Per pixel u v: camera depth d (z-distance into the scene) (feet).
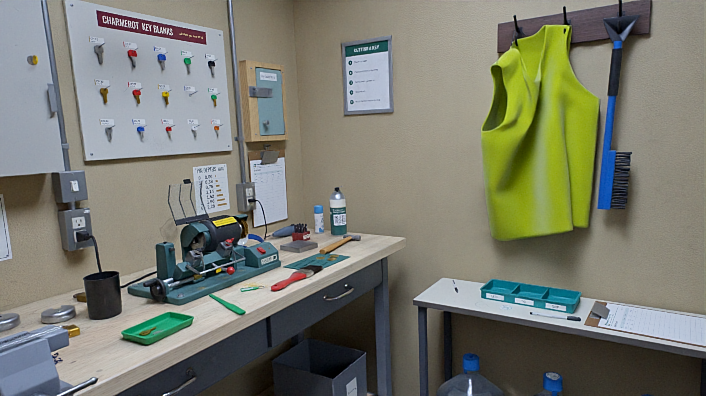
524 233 5.590
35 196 4.314
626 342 4.488
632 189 5.135
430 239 6.476
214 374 3.814
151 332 3.507
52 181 4.425
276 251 5.061
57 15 4.409
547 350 5.859
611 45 5.051
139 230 5.175
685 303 5.039
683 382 5.158
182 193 5.616
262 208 6.249
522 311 5.159
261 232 6.773
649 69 4.908
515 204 5.557
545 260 5.713
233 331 3.711
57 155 4.164
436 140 6.224
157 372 3.159
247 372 6.672
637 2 4.833
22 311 4.104
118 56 4.843
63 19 4.453
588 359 5.624
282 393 6.153
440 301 5.537
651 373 5.302
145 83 5.102
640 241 5.167
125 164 5.007
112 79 4.800
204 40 5.724
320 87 7.076
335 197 6.383
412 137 6.400
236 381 6.502
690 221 4.912
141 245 5.203
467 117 5.963
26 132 3.961
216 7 5.926
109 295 3.821
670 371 5.205
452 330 6.499
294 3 7.107
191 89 5.595
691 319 4.807
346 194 7.105
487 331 6.233
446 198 6.266
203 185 5.863
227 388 6.370
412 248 6.643
